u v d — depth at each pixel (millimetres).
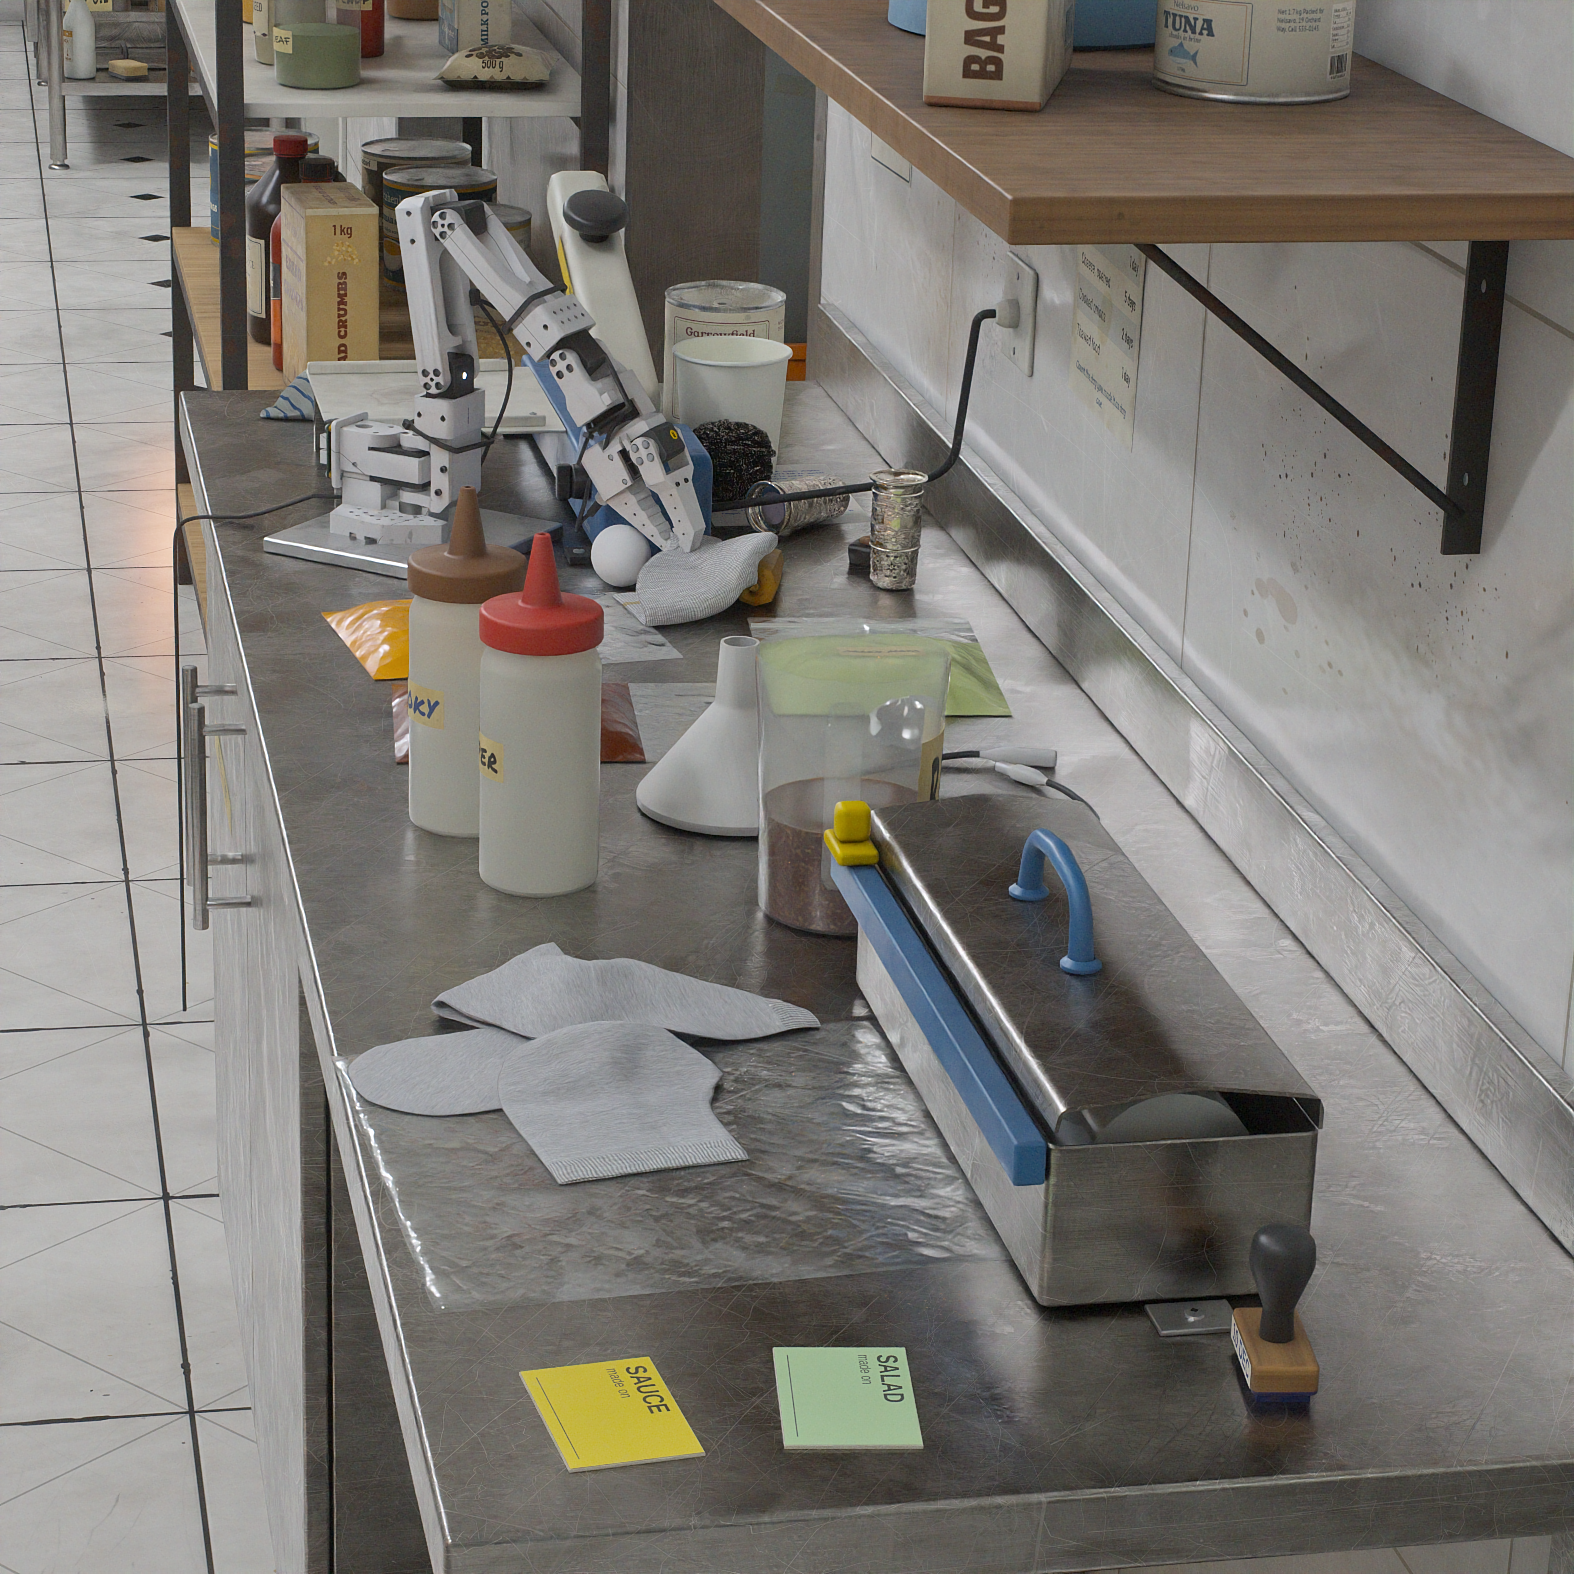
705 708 2632
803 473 3212
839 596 2887
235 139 4582
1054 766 2537
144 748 5252
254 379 4914
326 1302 2639
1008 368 2933
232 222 4614
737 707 2417
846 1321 1800
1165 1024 1855
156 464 6622
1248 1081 1802
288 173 5046
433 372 2898
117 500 6403
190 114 9768
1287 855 2277
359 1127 1983
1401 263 2116
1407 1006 2092
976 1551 1658
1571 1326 1818
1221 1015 1879
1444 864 2086
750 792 2401
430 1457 1670
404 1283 1822
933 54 1938
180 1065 4271
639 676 2693
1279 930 2280
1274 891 2303
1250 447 2380
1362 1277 1859
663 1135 1979
